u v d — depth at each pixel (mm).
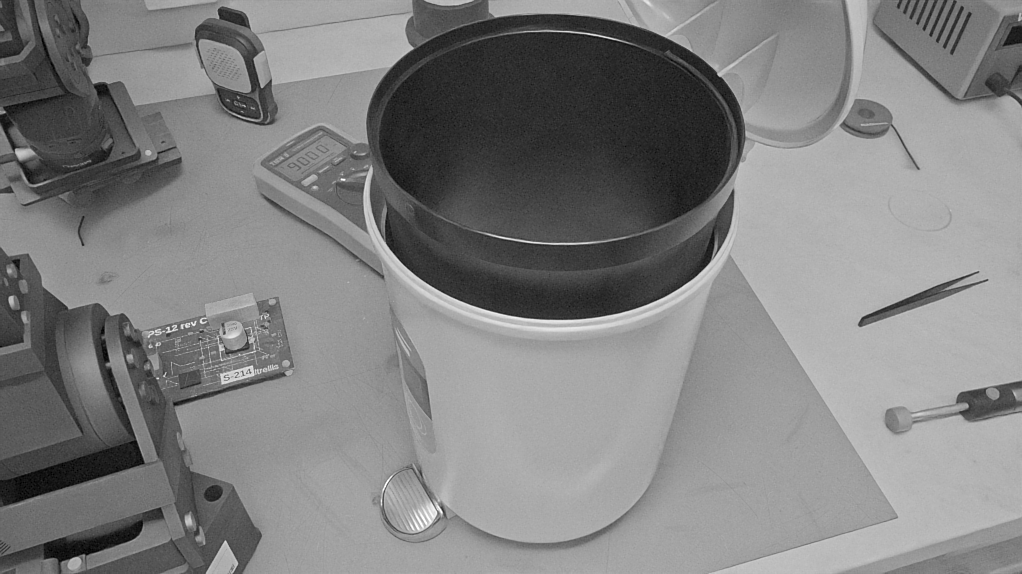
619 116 420
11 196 696
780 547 492
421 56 378
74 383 353
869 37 876
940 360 589
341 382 570
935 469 530
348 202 638
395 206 319
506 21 393
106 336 369
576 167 454
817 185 715
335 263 646
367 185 366
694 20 377
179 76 819
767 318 612
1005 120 780
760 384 572
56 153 583
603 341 330
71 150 583
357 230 619
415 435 467
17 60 444
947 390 572
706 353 589
